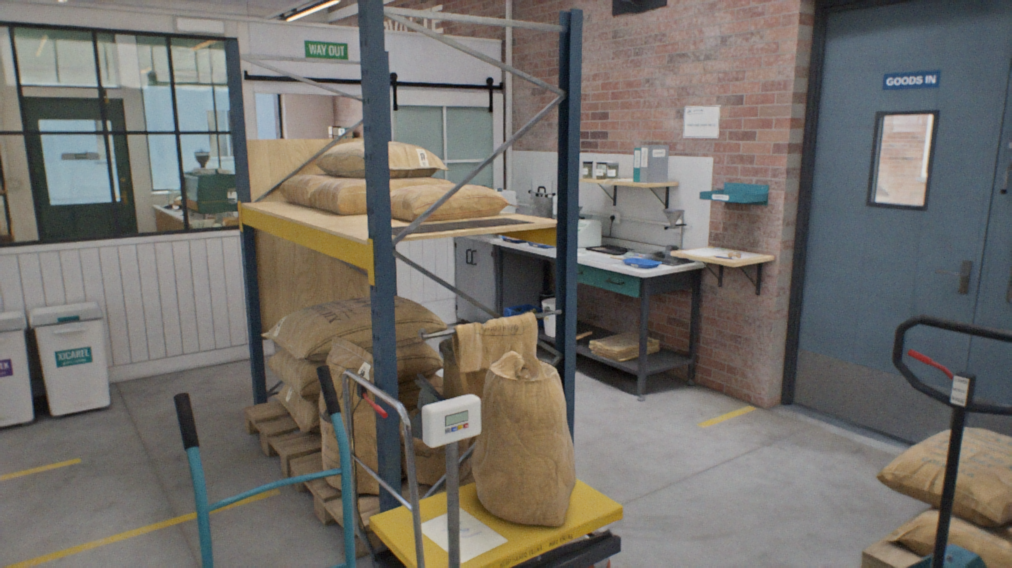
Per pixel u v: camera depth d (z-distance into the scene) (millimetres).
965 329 2069
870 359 4204
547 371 2686
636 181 4922
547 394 2550
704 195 4503
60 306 4785
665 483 3641
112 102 8455
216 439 4175
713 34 4593
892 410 4132
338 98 9770
